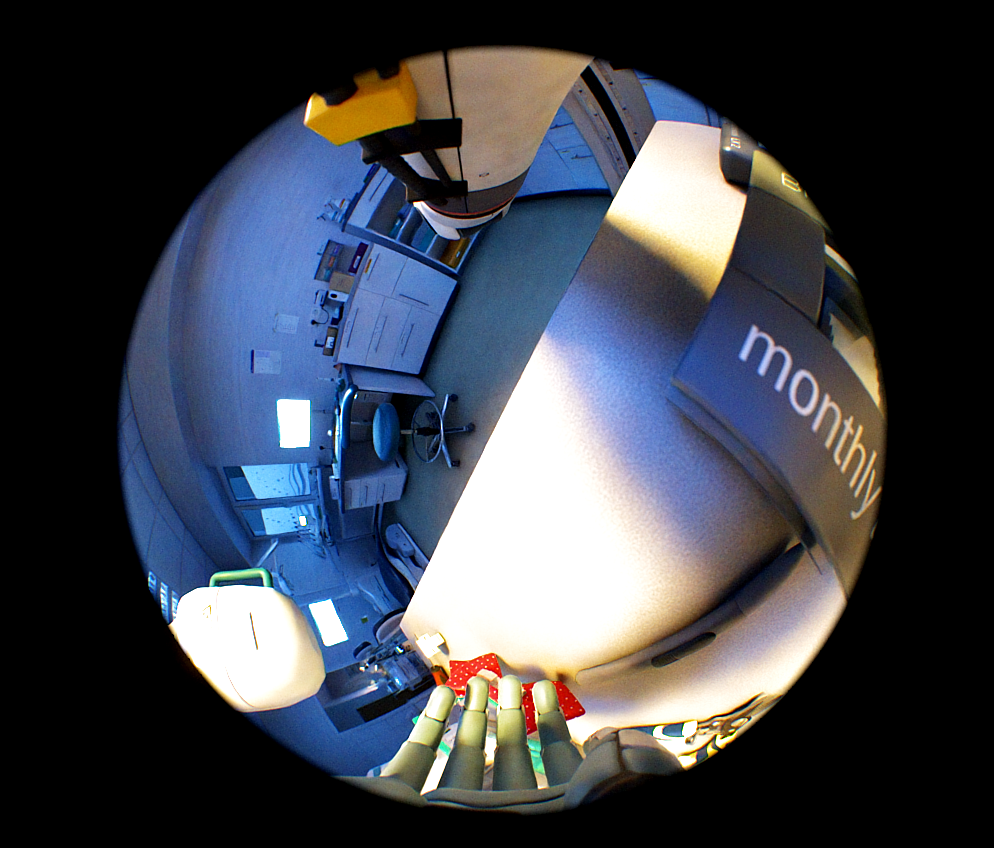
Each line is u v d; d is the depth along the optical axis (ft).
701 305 0.168
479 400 4.630
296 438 4.451
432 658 0.711
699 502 0.181
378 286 3.692
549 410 0.321
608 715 0.171
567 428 0.302
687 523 0.189
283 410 3.761
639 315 0.225
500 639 0.389
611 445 0.260
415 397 6.594
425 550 6.518
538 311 3.626
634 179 0.170
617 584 0.239
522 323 3.869
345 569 7.614
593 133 0.398
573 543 0.290
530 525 0.342
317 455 6.014
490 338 4.420
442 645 0.602
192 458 1.841
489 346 4.438
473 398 4.756
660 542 0.209
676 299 0.189
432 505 5.998
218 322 1.767
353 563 8.143
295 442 4.485
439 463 5.669
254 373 3.238
